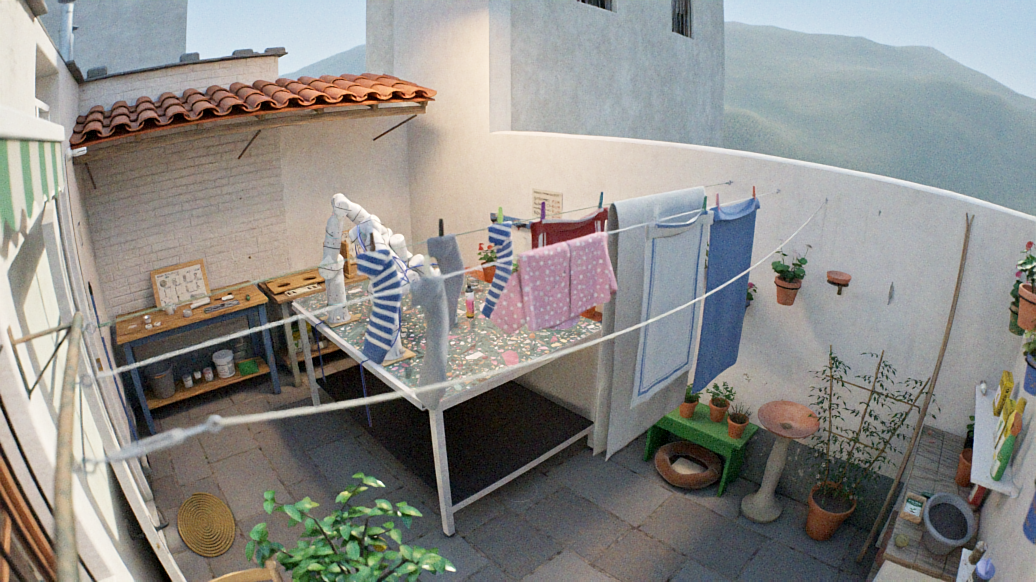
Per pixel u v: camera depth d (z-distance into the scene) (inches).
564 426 133.54
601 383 92.33
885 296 87.78
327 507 113.67
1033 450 40.72
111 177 125.34
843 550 92.00
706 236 79.86
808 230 98.31
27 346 35.28
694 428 117.66
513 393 149.60
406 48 188.29
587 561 100.28
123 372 140.47
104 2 196.29
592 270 60.16
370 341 57.19
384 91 151.82
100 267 128.83
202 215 151.95
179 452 126.31
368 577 49.63
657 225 68.27
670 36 239.55
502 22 156.65
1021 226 61.51
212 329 163.09
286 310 158.94
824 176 92.76
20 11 33.46
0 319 28.11
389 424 133.54
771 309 108.98
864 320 92.29
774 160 101.43
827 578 85.48
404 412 139.32
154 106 120.41
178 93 134.52
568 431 131.35
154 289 141.13
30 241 43.82
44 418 34.92
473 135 170.74
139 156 130.76
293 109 132.33
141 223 136.79
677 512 112.81
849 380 96.96
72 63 79.64
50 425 36.33
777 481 105.15
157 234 141.84
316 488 120.06
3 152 19.38
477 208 177.92
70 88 89.66
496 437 129.13
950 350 77.77
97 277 124.68
